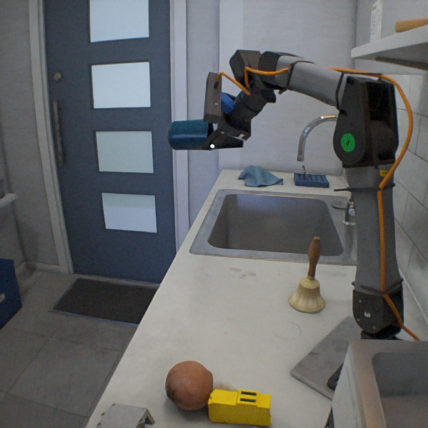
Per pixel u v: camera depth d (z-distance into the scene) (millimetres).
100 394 1520
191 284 823
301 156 1083
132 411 444
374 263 488
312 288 715
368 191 475
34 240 2452
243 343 637
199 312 725
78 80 1963
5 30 1876
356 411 300
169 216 2210
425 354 338
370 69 1227
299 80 553
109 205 2272
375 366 352
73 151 2147
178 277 851
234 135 759
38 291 2287
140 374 561
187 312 724
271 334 659
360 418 284
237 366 583
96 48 1873
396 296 508
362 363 332
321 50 1502
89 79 1951
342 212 1244
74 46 1885
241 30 1528
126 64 1902
